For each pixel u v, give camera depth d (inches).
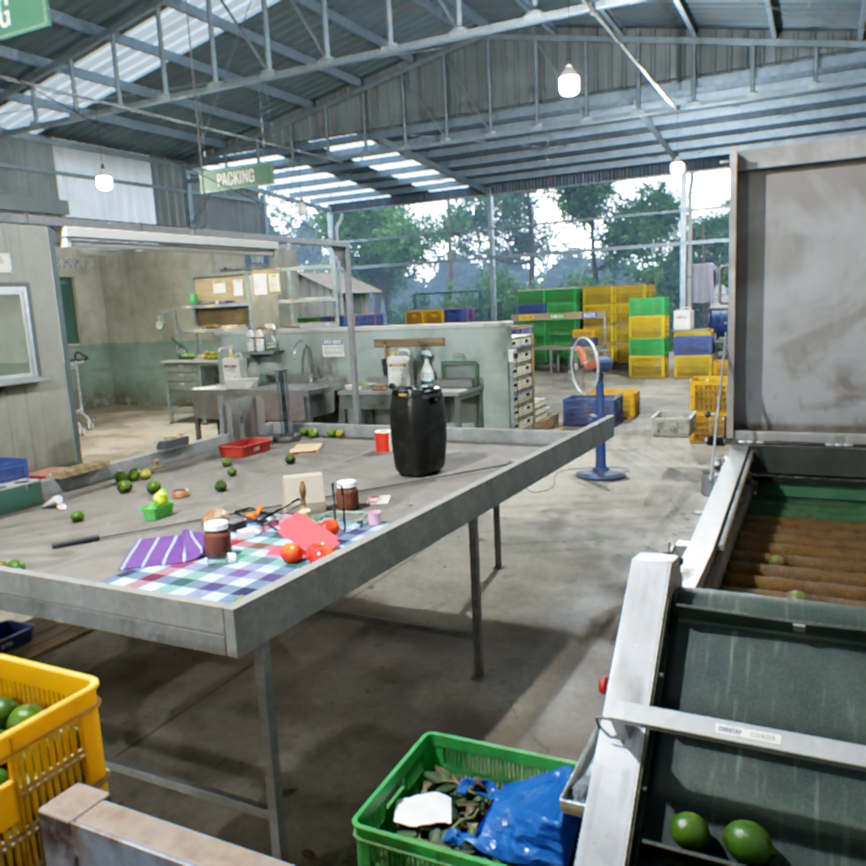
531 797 73.45
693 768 48.97
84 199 500.60
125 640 140.74
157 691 121.07
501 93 463.30
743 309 135.45
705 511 102.87
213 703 116.50
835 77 411.60
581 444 155.86
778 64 399.35
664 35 418.73
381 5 408.50
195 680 124.08
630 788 47.56
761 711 49.86
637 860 46.66
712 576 90.15
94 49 386.10
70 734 44.20
